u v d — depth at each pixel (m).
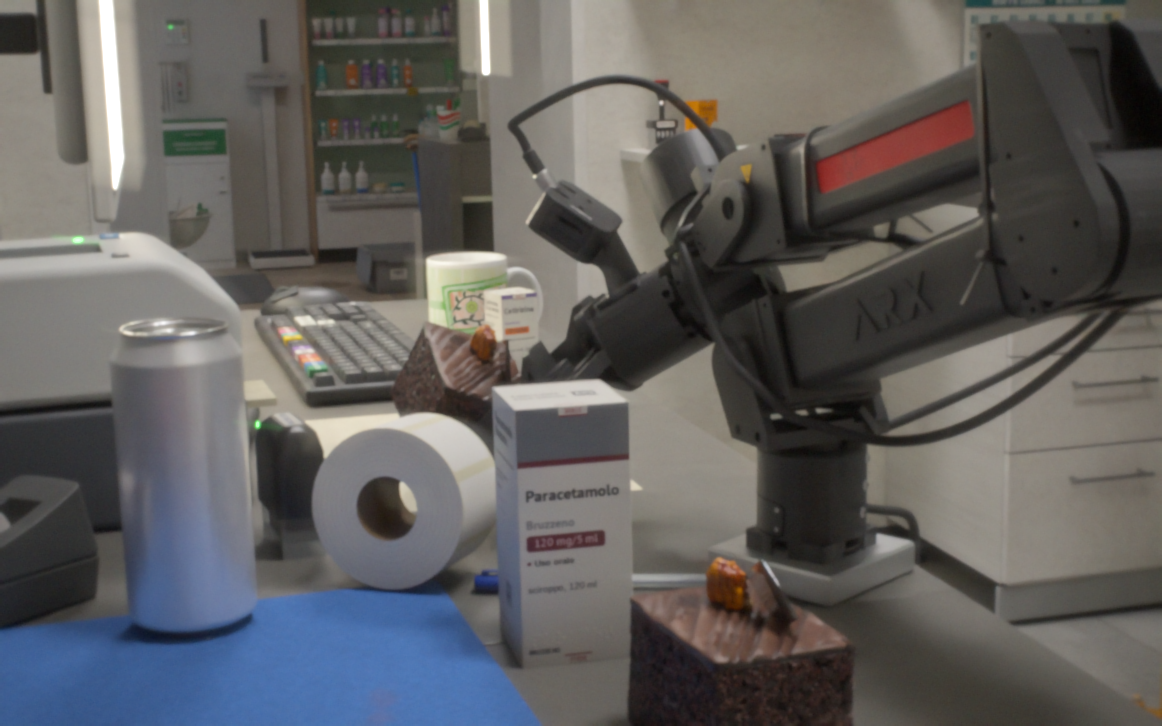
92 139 1.282
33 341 0.965
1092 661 3.091
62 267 0.968
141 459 0.775
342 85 10.036
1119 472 3.274
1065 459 3.236
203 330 0.808
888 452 3.733
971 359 3.320
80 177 3.189
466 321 1.564
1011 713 0.691
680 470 1.116
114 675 0.751
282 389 1.438
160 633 0.800
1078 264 0.614
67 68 1.365
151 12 5.415
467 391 0.960
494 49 4.502
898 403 3.665
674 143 0.936
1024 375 3.179
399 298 8.234
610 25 3.411
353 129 10.099
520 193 4.310
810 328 0.814
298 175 10.076
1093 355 3.212
